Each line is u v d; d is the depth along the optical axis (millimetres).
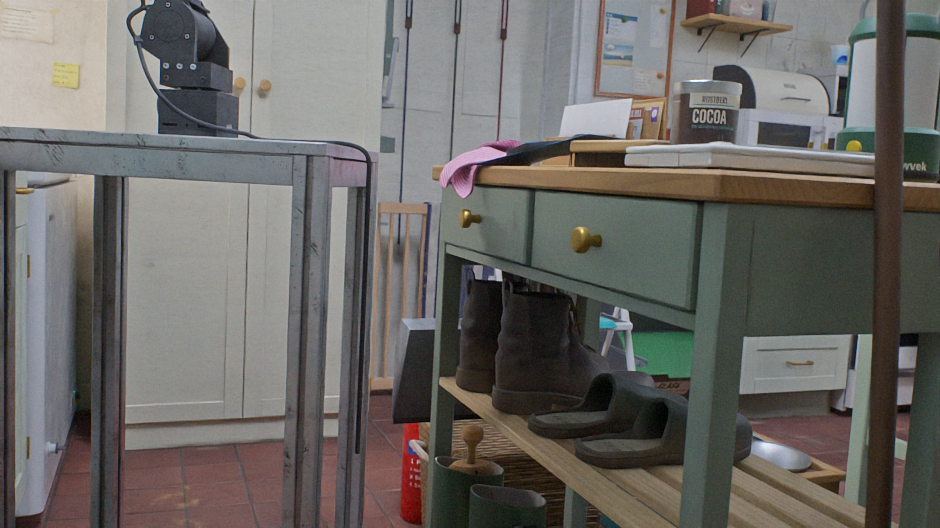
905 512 912
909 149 860
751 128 3066
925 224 847
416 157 3379
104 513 1383
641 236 868
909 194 819
